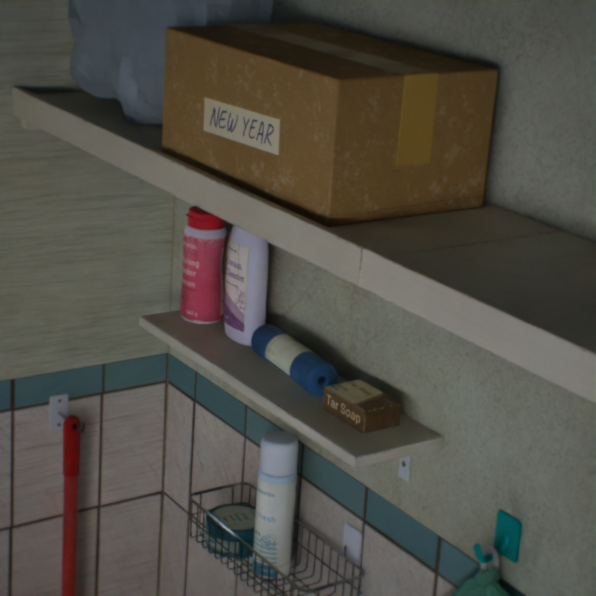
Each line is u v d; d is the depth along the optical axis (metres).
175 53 1.760
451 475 1.820
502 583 1.764
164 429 2.461
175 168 1.740
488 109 1.629
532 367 1.253
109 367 2.359
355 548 2.012
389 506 1.940
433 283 1.352
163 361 2.416
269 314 2.134
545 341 1.235
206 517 2.144
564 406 1.633
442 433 1.825
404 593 1.936
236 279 2.066
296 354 1.939
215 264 2.133
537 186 1.624
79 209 2.241
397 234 1.539
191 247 2.124
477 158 1.642
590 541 1.627
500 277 1.414
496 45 1.652
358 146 1.537
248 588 2.289
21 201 2.182
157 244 2.340
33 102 2.060
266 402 1.901
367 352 1.937
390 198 1.585
